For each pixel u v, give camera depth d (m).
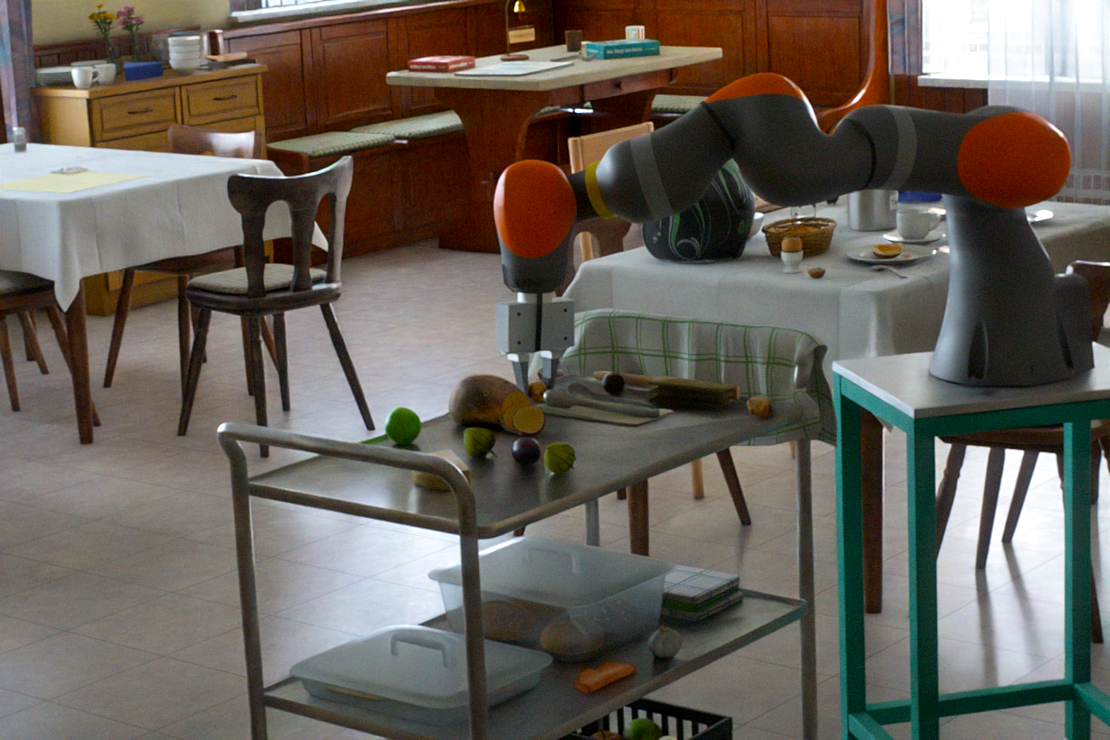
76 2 9.705
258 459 7.138
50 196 7.258
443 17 11.270
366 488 3.522
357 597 5.824
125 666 5.417
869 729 4.285
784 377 3.898
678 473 6.777
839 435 4.265
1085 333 4.100
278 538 6.337
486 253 10.330
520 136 10.100
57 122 9.303
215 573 6.064
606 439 3.734
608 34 11.695
